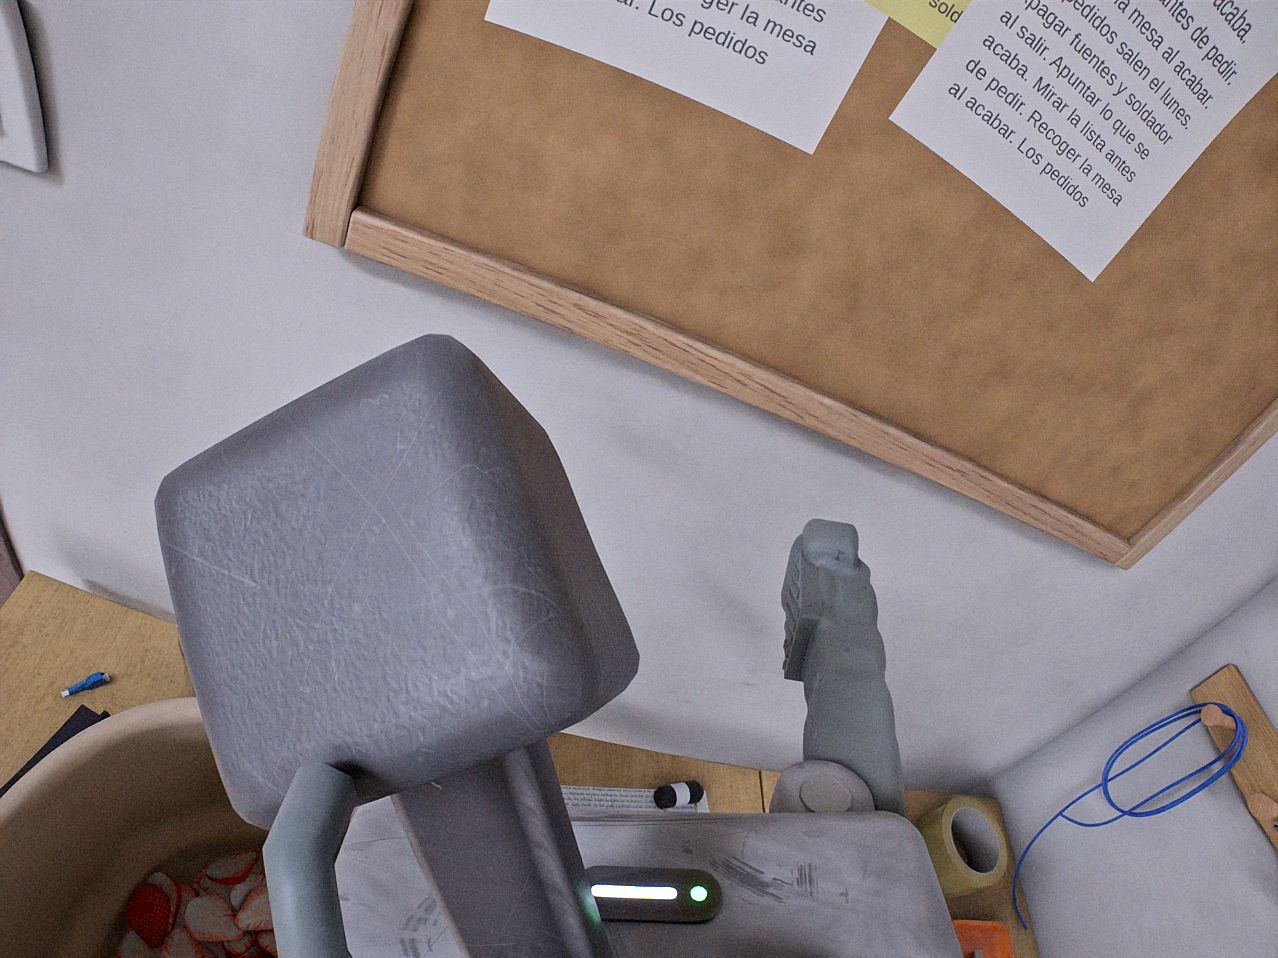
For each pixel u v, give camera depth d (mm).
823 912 76
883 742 122
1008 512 407
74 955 276
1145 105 239
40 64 231
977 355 337
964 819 663
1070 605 518
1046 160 262
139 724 229
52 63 231
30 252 291
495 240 295
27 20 220
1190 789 525
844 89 248
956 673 583
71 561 473
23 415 367
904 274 307
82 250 294
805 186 279
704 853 84
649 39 236
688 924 74
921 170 271
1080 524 417
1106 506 417
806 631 158
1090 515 422
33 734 363
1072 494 408
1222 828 483
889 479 416
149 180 273
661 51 240
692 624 518
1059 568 483
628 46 238
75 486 414
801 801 106
